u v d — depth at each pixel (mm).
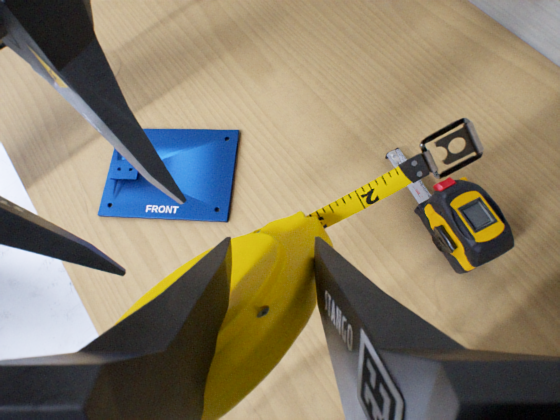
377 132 443
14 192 554
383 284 384
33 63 140
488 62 457
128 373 56
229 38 516
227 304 116
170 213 431
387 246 397
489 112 435
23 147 494
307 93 472
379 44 484
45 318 485
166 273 415
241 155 453
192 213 428
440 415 50
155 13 548
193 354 86
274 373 368
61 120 502
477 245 322
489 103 439
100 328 402
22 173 481
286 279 120
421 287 379
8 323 488
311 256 128
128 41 536
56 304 489
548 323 355
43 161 483
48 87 524
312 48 495
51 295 494
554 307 359
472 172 413
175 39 527
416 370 57
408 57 473
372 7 506
